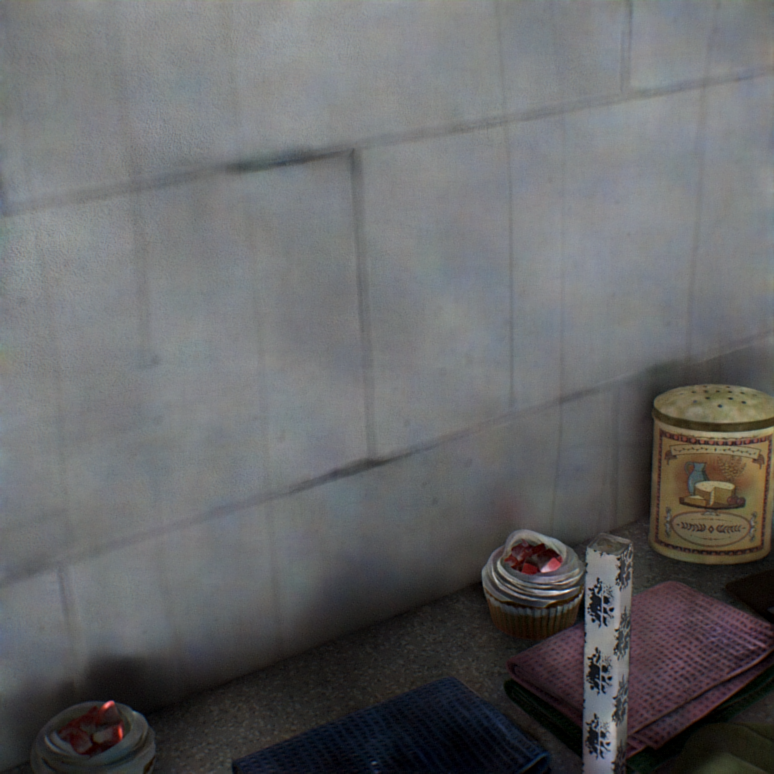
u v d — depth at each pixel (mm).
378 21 709
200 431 730
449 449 836
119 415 699
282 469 769
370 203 743
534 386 860
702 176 884
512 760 660
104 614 733
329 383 768
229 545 765
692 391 875
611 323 881
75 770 659
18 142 623
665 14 820
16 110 617
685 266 903
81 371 678
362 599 836
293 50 686
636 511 957
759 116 895
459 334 810
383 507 821
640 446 936
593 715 647
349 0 695
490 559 835
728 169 895
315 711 760
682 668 731
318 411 770
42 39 614
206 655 782
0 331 648
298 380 755
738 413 850
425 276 782
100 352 681
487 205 790
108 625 737
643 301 891
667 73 836
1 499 677
